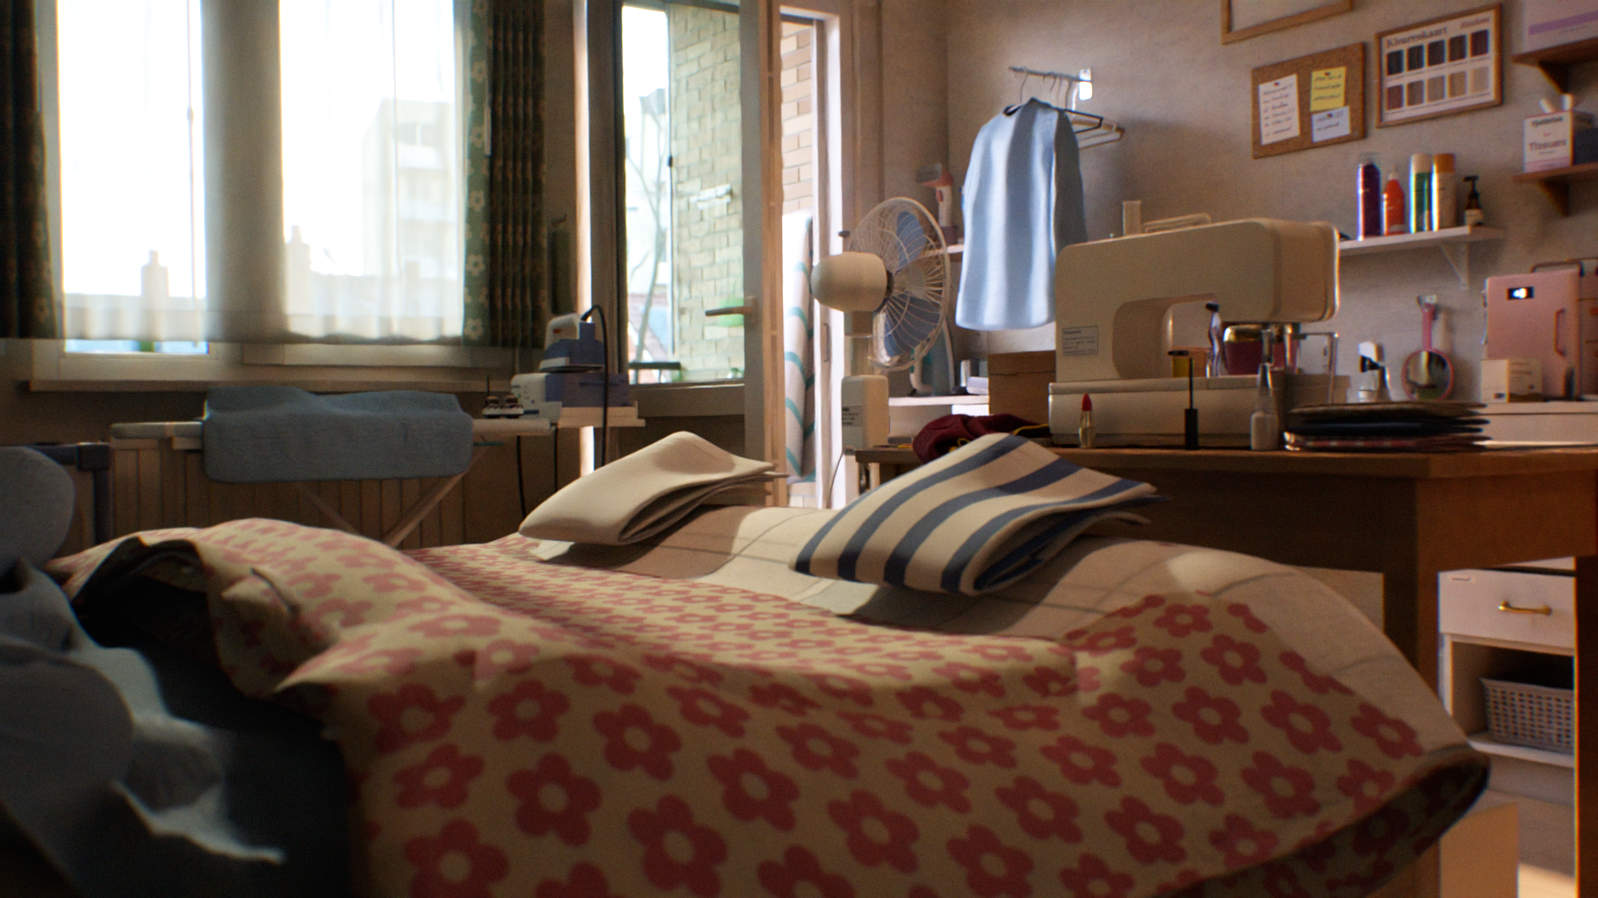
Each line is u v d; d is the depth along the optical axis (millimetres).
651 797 908
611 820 883
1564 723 2961
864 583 1552
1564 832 2764
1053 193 4133
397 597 1111
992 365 2474
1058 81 4606
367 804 831
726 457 2256
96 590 1803
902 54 4935
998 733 1118
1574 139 3169
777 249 3587
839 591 1655
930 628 1452
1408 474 1539
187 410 3679
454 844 819
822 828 942
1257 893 1207
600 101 4219
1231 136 4059
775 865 906
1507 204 3411
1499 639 3027
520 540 2344
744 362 3609
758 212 3544
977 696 1167
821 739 1021
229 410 3335
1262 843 1079
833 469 4900
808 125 5580
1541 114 3212
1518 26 3382
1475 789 1297
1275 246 1809
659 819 899
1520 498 1693
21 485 1830
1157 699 1195
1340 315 3785
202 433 3243
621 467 2225
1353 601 3769
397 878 784
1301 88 3854
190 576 1357
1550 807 2939
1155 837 1050
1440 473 1534
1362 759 1175
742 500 3698
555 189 4233
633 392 4088
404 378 4019
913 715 1119
